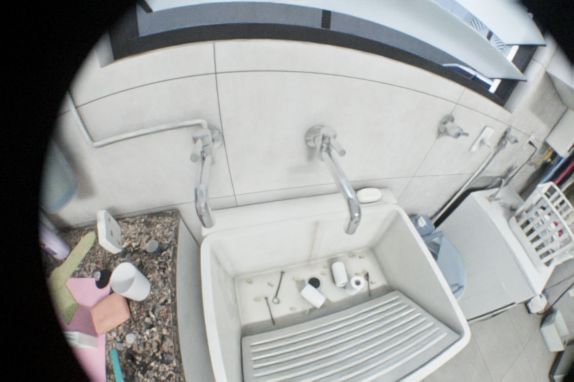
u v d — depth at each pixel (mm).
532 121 634
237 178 445
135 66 177
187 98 262
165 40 196
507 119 573
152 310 277
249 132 364
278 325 560
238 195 489
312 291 607
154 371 214
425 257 534
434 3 227
